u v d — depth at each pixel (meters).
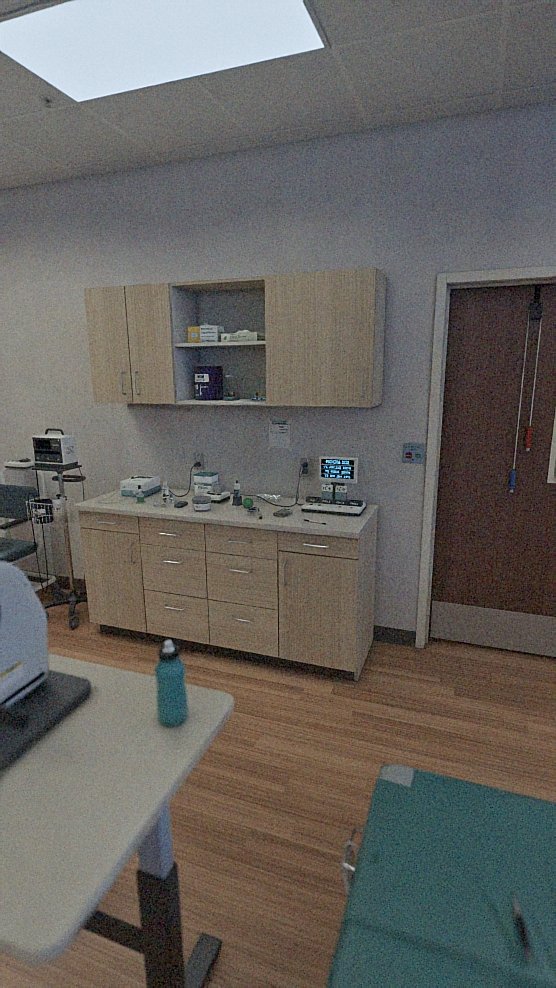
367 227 2.816
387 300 2.865
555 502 2.912
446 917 1.120
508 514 3.012
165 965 1.266
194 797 2.135
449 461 3.058
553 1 1.764
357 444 3.105
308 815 2.044
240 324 3.172
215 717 1.299
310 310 2.700
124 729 1.258
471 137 2.562
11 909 0.841
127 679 1.461
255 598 2.931
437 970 1.022
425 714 2.631
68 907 0.843
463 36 1.947
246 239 3.055
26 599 1.292
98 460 3.788
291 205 2.925
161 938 1.248
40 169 3.201
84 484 3.883
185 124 2.628
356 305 2.616
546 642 3.101
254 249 3.053
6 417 3.996
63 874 0.899
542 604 3.061
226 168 3.002
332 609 2.780
